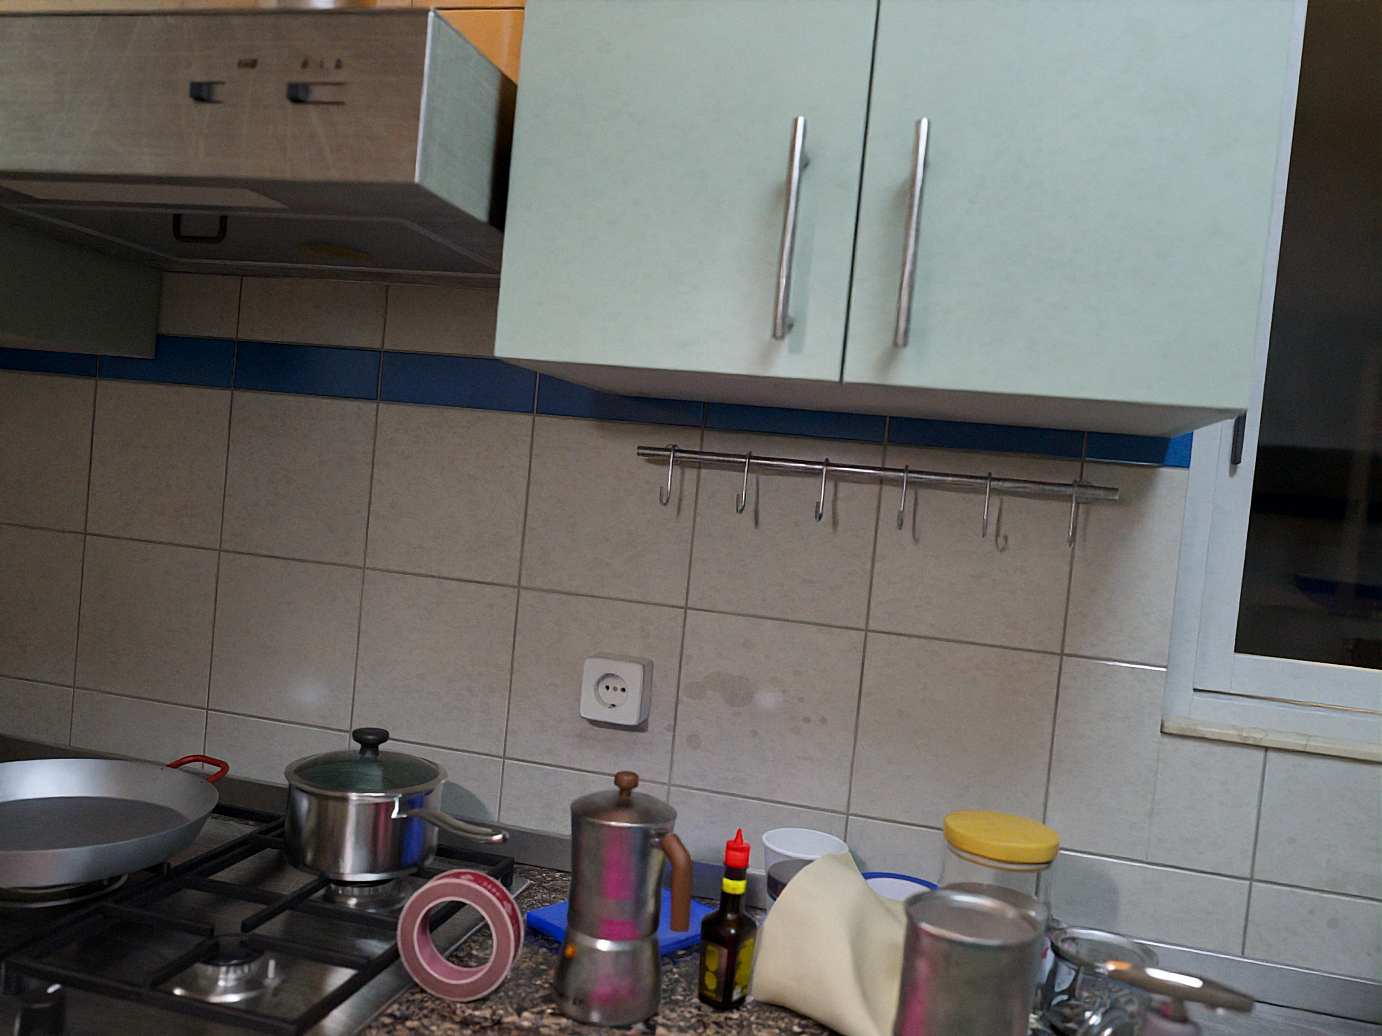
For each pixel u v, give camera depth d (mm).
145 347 1419
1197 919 1148
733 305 917
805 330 902
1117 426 1065
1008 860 962
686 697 1277
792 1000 988
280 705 1405
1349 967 1115
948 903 810
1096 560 1167
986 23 865
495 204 962
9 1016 862
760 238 910
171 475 1439
